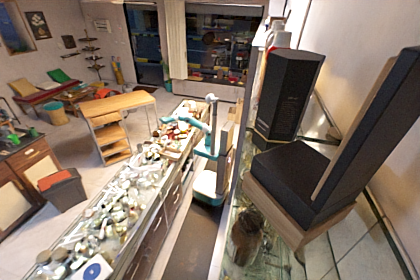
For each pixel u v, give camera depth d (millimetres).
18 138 2315
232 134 2201
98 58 5684
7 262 2063
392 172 333
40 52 4654
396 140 221
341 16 683
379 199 352
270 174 294
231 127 2068
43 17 4566
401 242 293
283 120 400
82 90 4658
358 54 518
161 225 2054
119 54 5962
